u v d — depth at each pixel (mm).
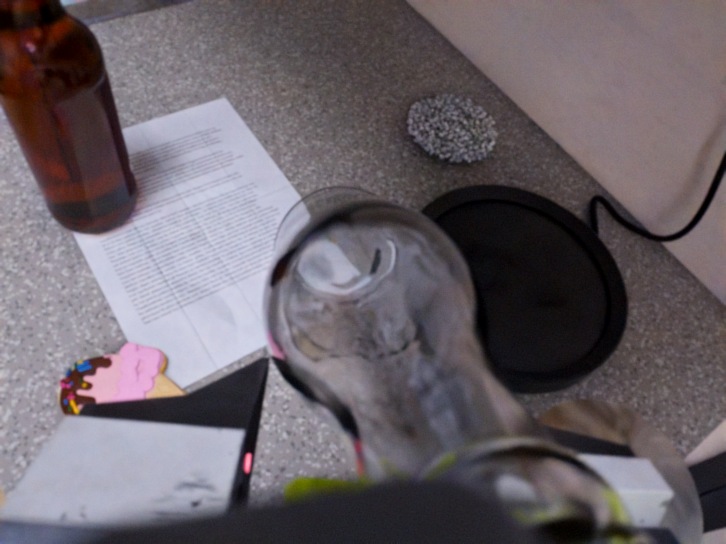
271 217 455
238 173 474
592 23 482
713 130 436
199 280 414
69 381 350
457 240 454
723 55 407
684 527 255
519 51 559
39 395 352
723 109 423
